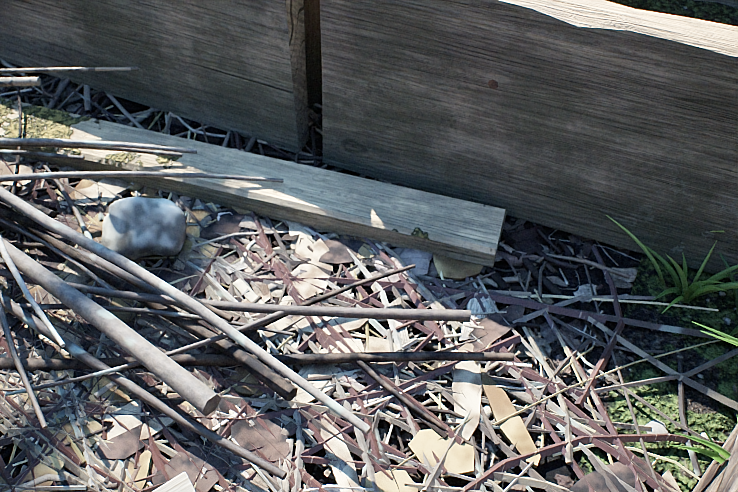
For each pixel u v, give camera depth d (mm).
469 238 611
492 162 625
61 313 579
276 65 643
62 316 577
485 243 608
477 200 657
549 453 512
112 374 524
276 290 600
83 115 738
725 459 489
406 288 600
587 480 499
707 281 572
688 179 569
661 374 561
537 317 597
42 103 756
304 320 578
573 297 598
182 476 481
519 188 632
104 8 682
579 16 522
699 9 653
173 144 677
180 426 520
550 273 626
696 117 534
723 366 569
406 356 546
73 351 536
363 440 514
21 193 662
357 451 510
